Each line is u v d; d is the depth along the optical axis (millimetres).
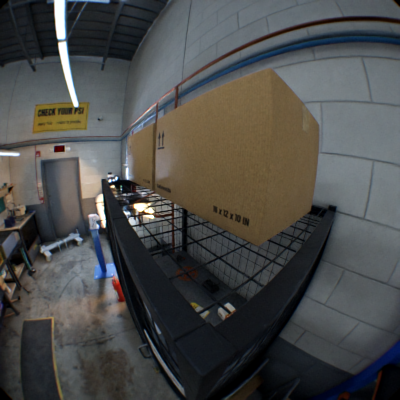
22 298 1029
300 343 487
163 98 1407
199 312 103
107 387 554
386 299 211
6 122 1429
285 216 250
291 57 426
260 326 91
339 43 238
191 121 306
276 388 521
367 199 325
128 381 703
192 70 974
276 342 608
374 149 282
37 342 601
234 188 233
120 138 3504
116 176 3242
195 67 940
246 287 799
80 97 2581
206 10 707
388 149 238
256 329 89
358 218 354
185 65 1039
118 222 244
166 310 95
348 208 385
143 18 1543
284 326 554
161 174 462
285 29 340
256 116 183
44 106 2043
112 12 1165
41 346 591
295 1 252
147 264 147
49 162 2597
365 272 314
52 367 441
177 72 1149
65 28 460
